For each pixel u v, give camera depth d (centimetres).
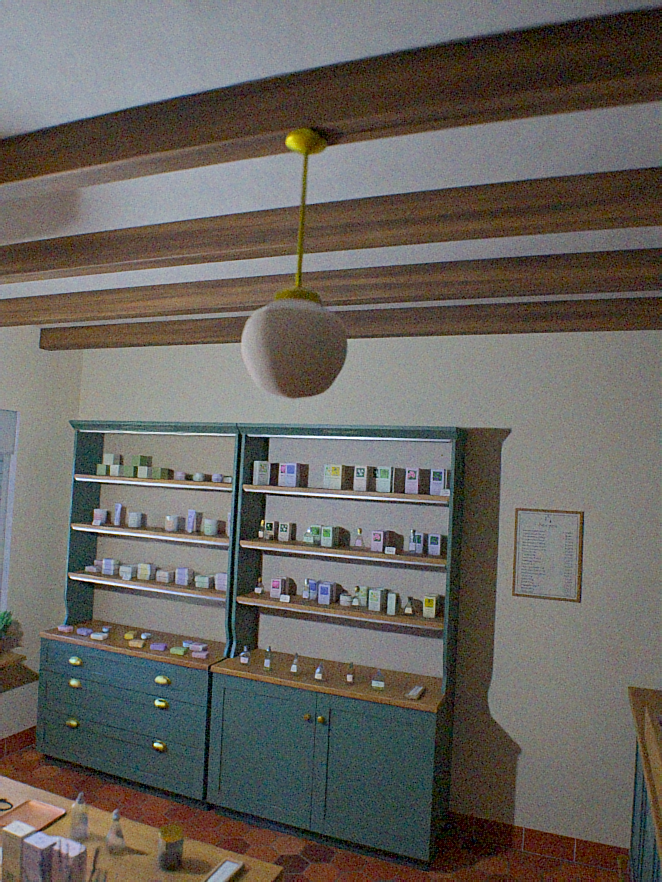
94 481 418.1
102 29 121.1
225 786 327.7
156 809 336.0
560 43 113.3
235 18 117.0
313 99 131.3
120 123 150.3
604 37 110.5
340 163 172.5
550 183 172.9
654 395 307.0
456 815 325.5
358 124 129.1
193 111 142.5
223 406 395.8
